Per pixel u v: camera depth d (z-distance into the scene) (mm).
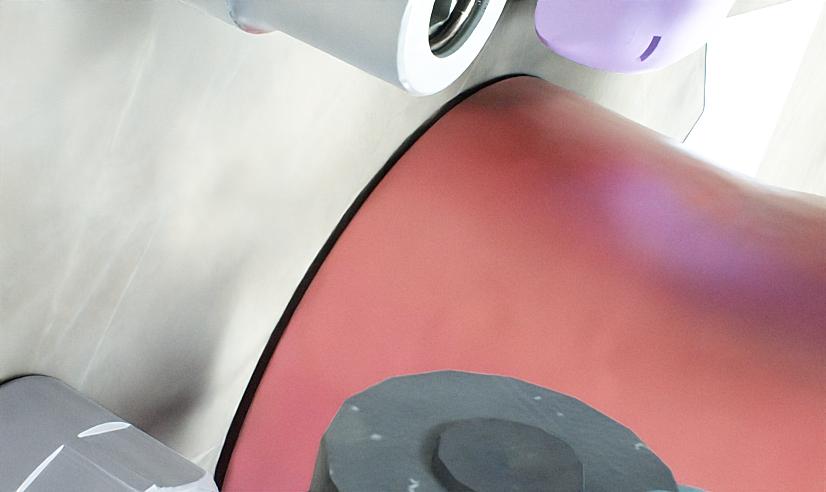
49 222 187
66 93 178
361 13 151
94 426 189
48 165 182
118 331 211
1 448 183
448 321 242
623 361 235
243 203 223
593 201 251
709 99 395
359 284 247
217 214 218
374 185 257
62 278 194
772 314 236
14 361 193
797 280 240
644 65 251
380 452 65
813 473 223
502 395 71
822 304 236
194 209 213
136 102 191
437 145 258
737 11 387
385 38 151
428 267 246
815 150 538
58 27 172
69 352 203
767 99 445
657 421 230
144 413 226
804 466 224
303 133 229
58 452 184
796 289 239
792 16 429
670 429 230
